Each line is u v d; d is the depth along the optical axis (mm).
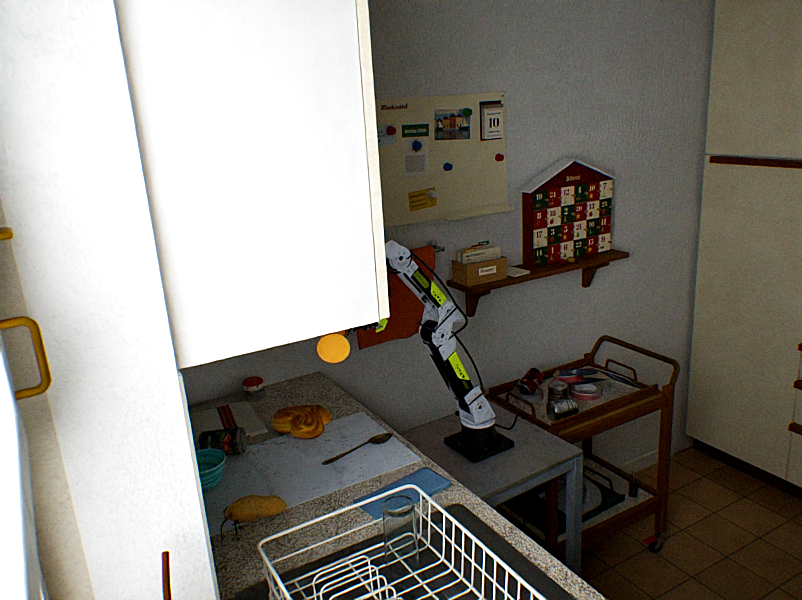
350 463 1617
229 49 839
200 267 882
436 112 2172
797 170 2539
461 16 2153
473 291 2239
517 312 2560
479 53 2218
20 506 530
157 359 861
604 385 2516
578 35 2408
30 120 733
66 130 752
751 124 2659
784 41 2487
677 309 3043
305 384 2087
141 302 835
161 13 792
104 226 794
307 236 948
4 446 626
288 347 2109
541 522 2402
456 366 1727
